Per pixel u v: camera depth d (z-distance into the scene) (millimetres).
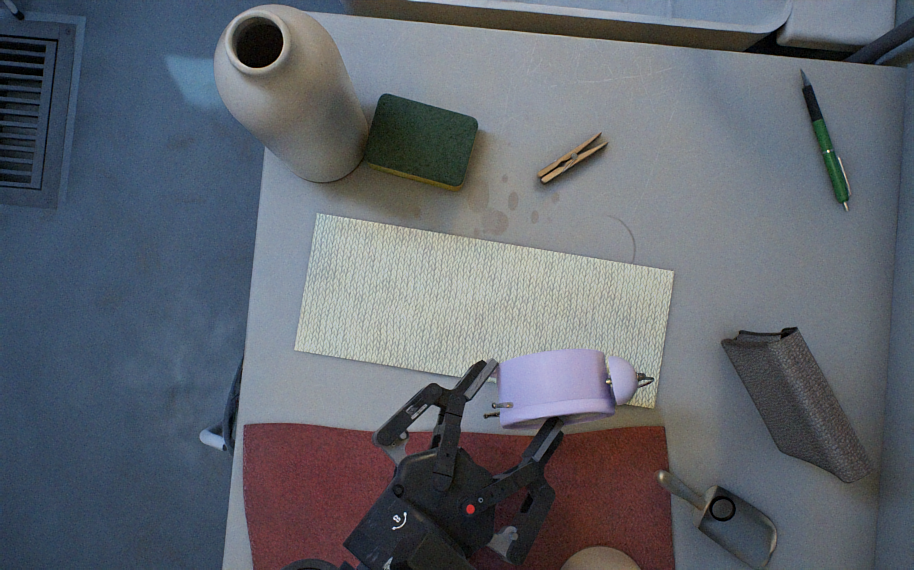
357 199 614
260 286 611
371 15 711
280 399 607
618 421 608
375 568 401
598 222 614
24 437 1495
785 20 663
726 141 618
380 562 403
